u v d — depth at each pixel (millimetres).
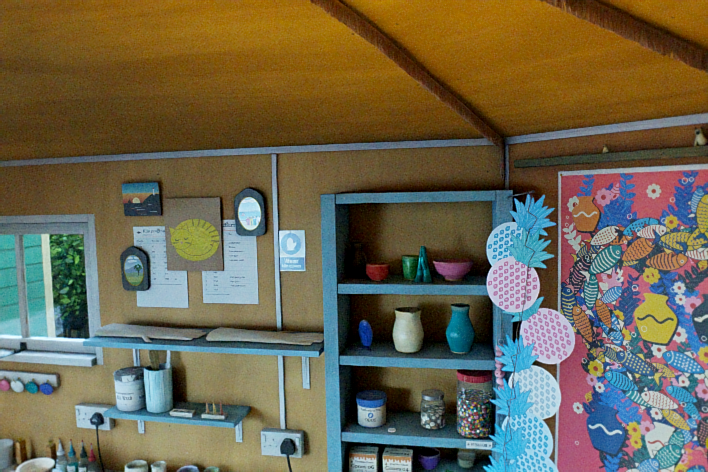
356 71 1341
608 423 1445
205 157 1903
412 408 1819
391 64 1303
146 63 1332
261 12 1119
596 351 1467
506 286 1465
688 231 1249
